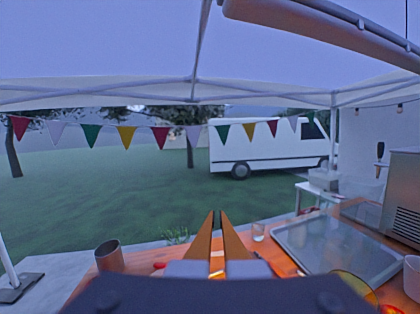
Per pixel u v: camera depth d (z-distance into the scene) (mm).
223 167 4069
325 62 1141
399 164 464
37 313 828
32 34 627
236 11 269
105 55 870
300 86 1521
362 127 1378
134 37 780
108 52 852
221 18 742
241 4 252
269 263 412
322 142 4024
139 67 1032
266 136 3979
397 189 471
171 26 749
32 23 579
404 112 1031
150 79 1150
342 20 305
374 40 344
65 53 787
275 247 545
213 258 512
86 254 1449
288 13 273
